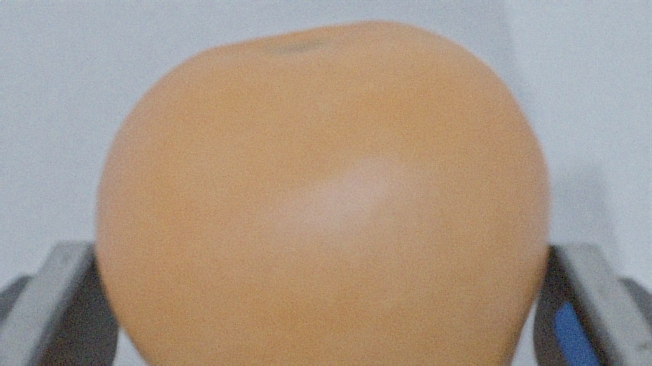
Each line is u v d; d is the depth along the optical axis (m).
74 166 0.181
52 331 0.094
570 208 0.203
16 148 0.179
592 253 0.110
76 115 0.181
